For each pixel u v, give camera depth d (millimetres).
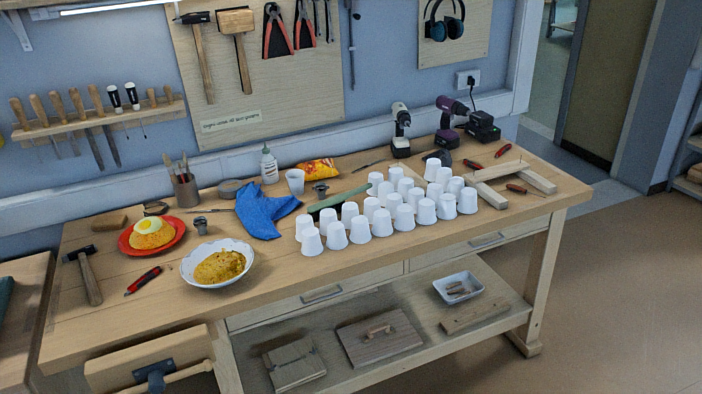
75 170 1723
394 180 1745
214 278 1358
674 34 2773
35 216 1688
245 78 1726
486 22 2068
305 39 1800
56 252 1841
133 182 1764
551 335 2262
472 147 2025
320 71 1884
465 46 2085
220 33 1674
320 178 1855
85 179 1752
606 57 3288
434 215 1567
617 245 2792
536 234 1889
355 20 1856
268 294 1349
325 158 1889
